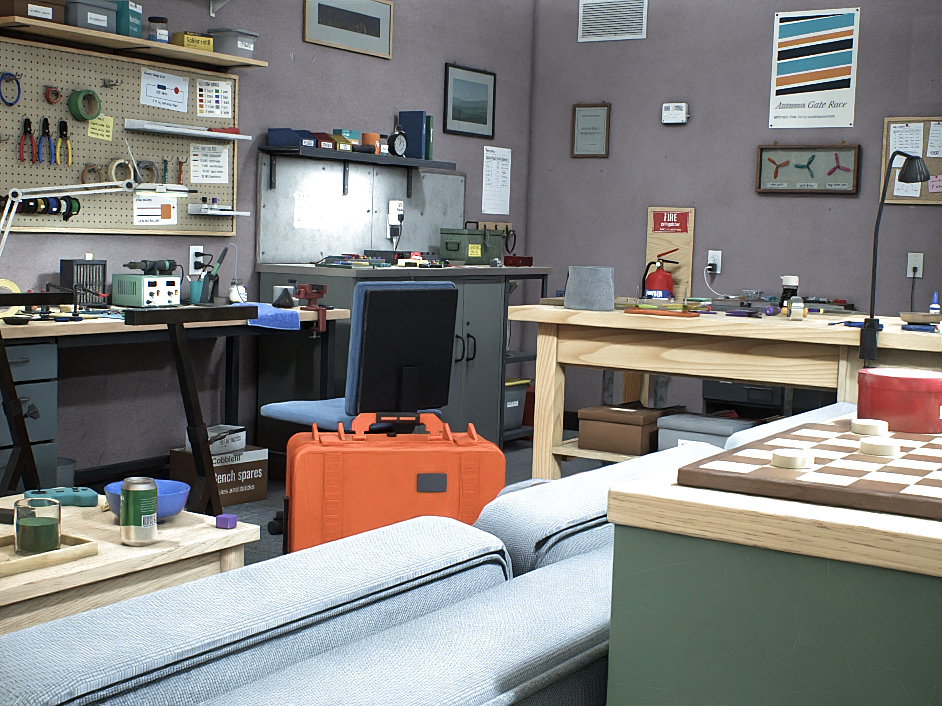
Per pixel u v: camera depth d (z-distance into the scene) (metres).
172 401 5.252
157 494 2.776
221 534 2.611
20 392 3.918
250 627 0.854
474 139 6.906
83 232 4.781
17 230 4.542
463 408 6.072
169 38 5.092
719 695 0.873
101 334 4.161
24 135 4.521
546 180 7.326
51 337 4.019
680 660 0.887
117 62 4.858
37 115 4.582
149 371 5.138
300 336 5.481
